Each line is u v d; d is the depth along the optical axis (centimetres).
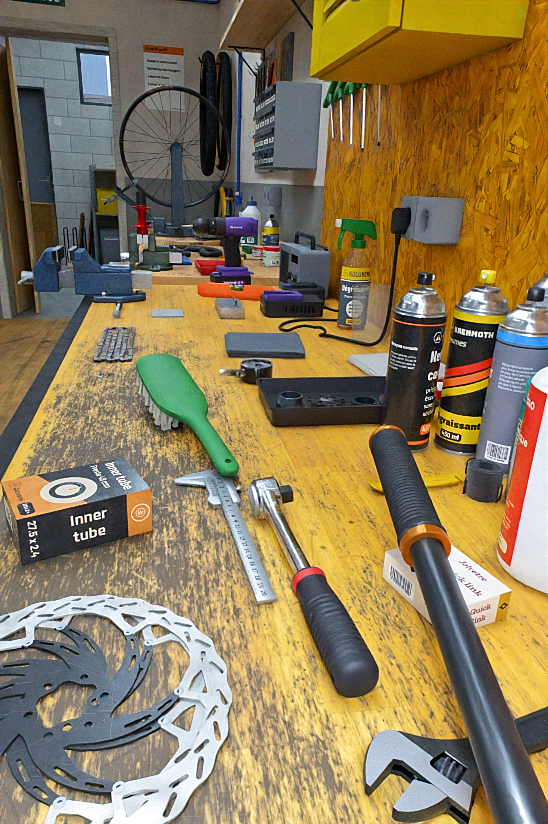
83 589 48.1
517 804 24.8
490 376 69.1
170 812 31.3
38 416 81.8
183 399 77.0
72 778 33.3
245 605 46.9
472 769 33.5
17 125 469.9
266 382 92.1
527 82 85.0
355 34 95.4
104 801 32.1
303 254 168.1
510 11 84.5
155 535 55.6
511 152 88.9
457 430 74.4
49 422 80.0
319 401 89.8
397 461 45.3
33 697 37.7
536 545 49.0
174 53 456.3
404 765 33.5
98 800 32.2
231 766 34.2
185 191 492.1
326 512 60.8
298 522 58.7
